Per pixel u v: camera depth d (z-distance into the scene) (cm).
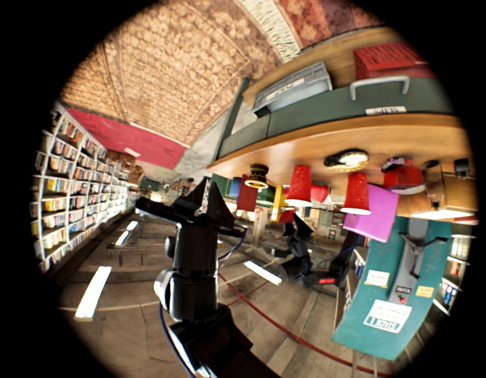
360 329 37.2
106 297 76.9
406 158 10.1
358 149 14.8
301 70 28.6
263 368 5.4
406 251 33.2
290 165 29.8
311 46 23.8
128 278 142.4
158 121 92.9
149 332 74.1
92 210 135.9
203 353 5.1
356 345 32.4
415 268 25.9
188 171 333.2
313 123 17.7
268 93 40.6
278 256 31.1
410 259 30.0
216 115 90.0
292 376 53.3
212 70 44.2
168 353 58.5
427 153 6.2
